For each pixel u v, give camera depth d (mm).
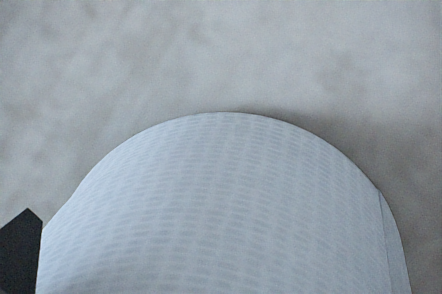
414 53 137
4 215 146
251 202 106
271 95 139
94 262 92
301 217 108
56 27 139
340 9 136
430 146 139
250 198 108
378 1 135
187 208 103
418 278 144
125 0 138
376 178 141
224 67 139
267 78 139
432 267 144
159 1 137
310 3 136
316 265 98
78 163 144
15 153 144
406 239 143
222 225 99
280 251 97
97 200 112
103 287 86
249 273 90
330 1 136
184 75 140
